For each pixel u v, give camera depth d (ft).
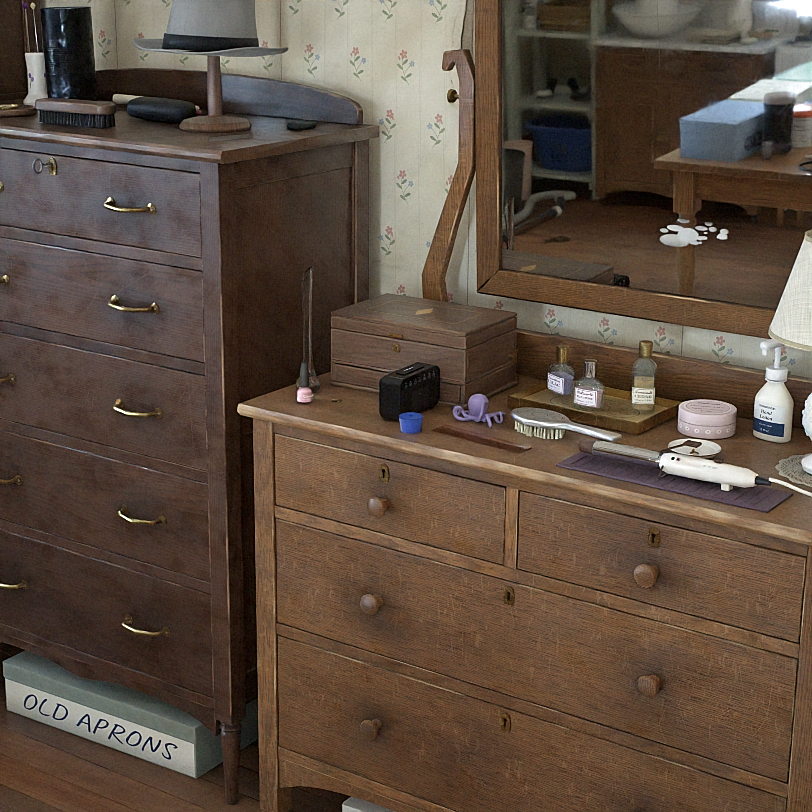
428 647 9.050
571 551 8.353
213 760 10.907
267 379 9.994
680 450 8.581
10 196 10.307
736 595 7.861
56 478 10.675
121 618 10.623
